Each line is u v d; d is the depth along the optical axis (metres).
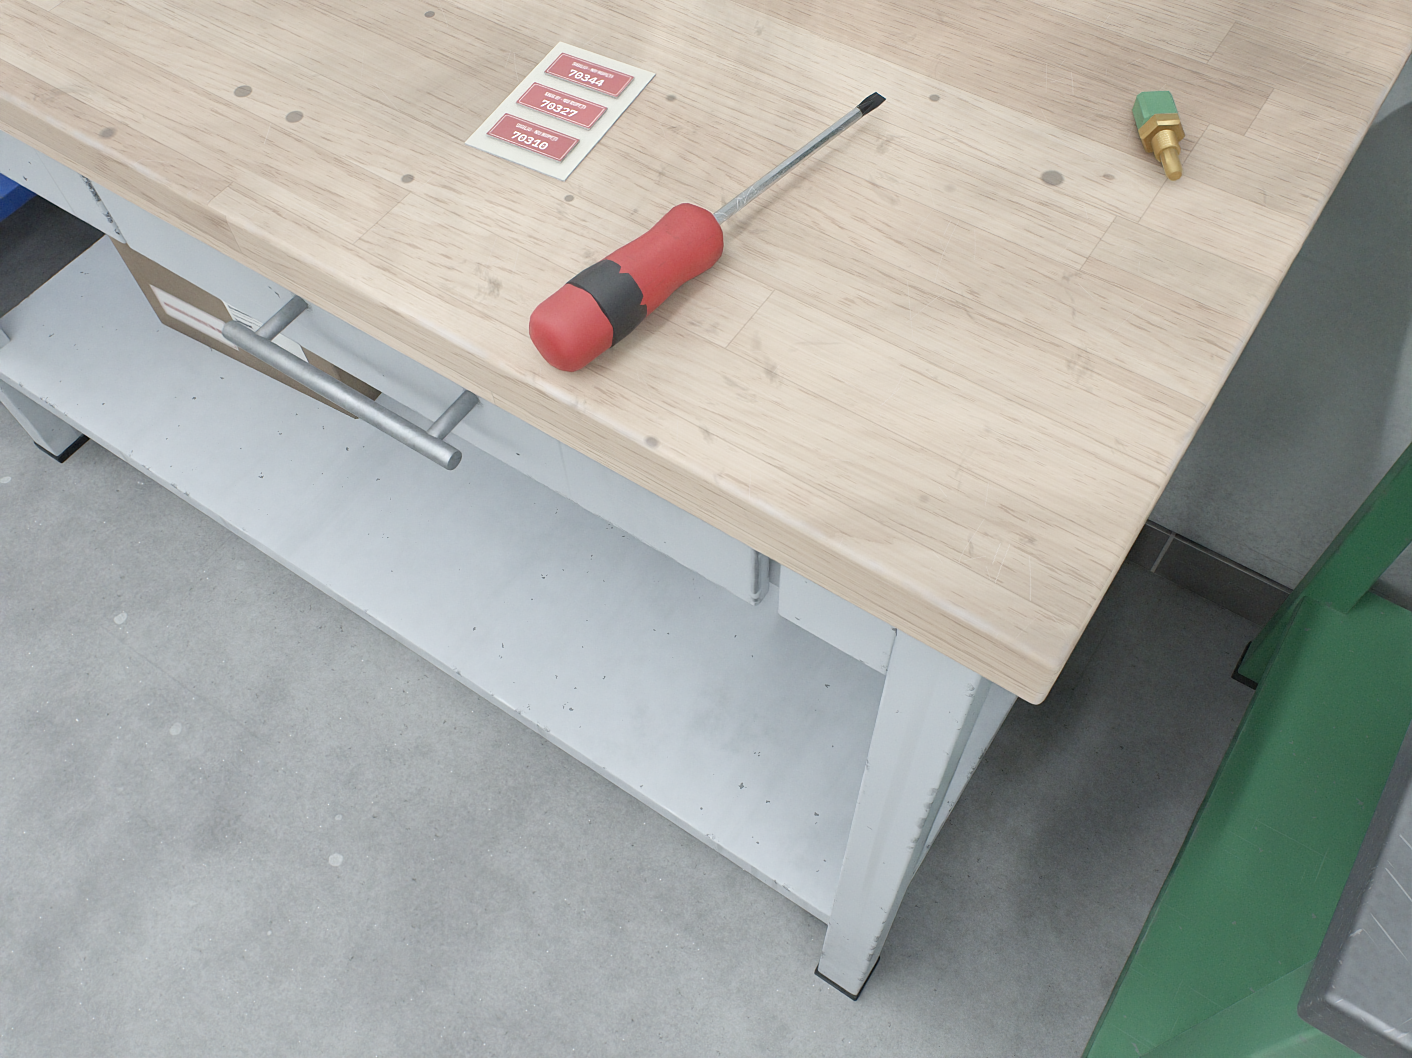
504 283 0.564
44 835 1.320
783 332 0.543
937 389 0.523
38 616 1.466
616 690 1.171
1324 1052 0.493
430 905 1.266
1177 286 0.549
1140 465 0.499
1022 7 0.659
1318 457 1.174
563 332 0.511
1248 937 1.030
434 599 1.231
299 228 0.588
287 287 0.615
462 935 1.249
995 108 0.617
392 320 0.570
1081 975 1.208
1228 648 1.390
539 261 0.571
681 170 0.600
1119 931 1.229
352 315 0.593
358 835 1.309
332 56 0.657
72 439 1.583
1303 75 0.622
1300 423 1.156
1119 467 0.498
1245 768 1.109
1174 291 0.548
